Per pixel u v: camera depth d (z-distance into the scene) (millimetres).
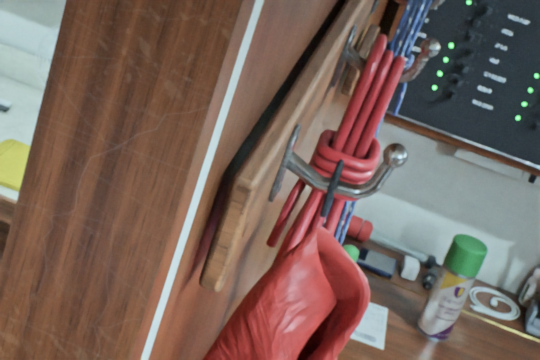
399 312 2315
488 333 2334
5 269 550
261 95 673
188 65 487
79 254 535
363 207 2552
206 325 912
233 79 532
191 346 850
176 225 529
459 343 2270
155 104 498
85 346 551
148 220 518
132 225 521
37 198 531
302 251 751
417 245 2546
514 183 2435
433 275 2436
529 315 2388
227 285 969
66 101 510
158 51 489
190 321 770
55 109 513
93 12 492
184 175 505
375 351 2166
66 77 506
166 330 651
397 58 936
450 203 2491
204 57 484
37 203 532
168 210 513
